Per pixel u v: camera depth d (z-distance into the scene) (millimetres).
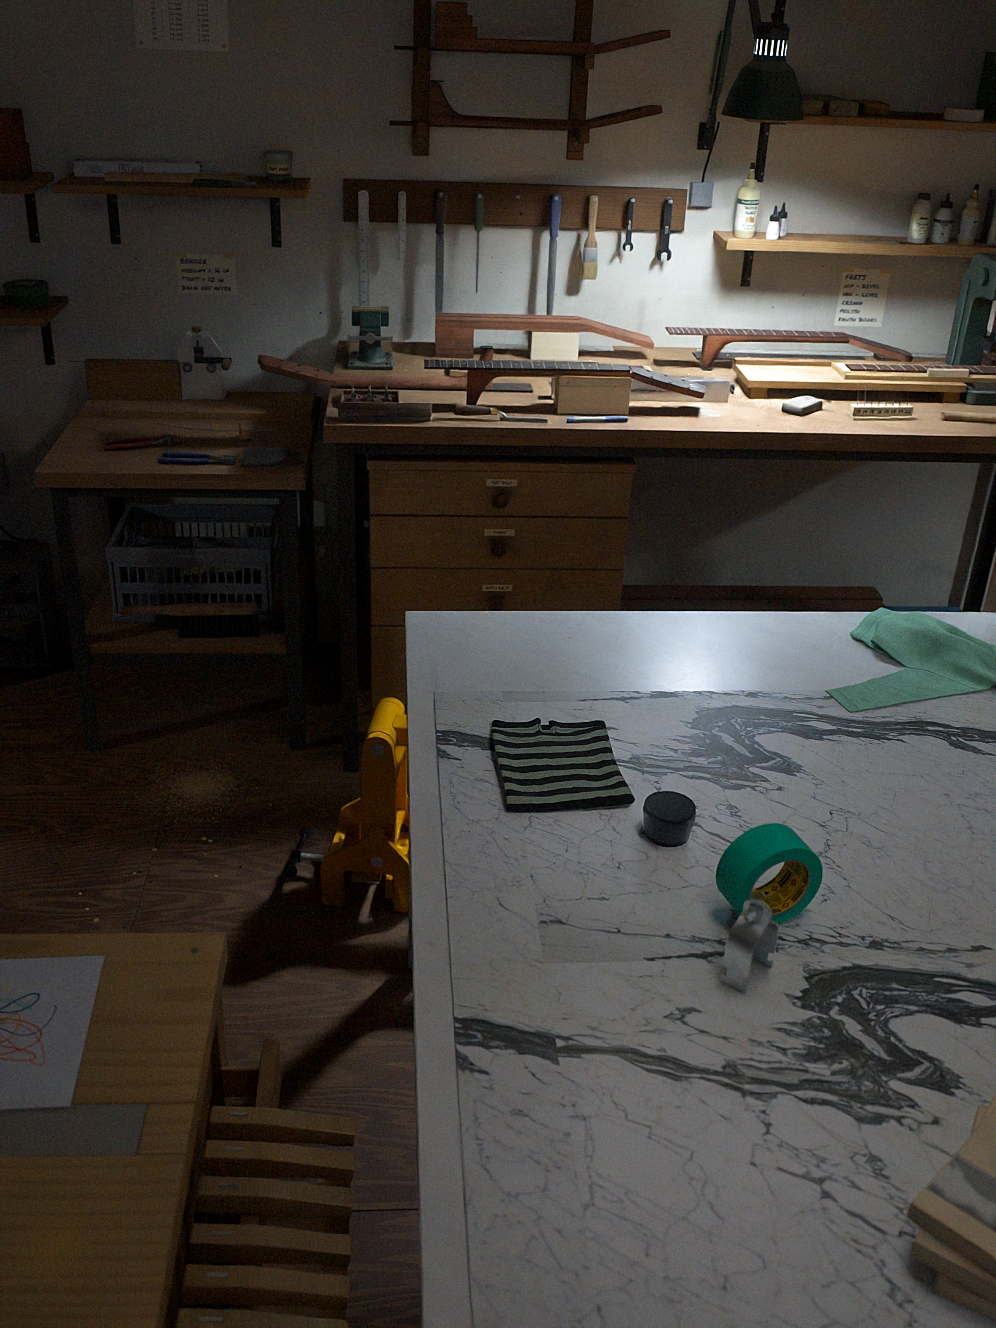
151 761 3140
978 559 3671
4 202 3081
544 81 3023
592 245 3165
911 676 2021
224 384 3333
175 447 2959
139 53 2941
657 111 2919
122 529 3167
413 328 3291
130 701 3389
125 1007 1305
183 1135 1165
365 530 3556
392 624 2975
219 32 2928
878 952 1439
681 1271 1072
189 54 2948
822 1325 1032
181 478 2815
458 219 3148
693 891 1525
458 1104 1228
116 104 2991
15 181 2907
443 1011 1338
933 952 1442
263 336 3278
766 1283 1065
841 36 3011
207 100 2999
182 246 3157
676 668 2023
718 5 2964
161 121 3015
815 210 3205
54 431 3366
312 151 3068
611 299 3285
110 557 3056
